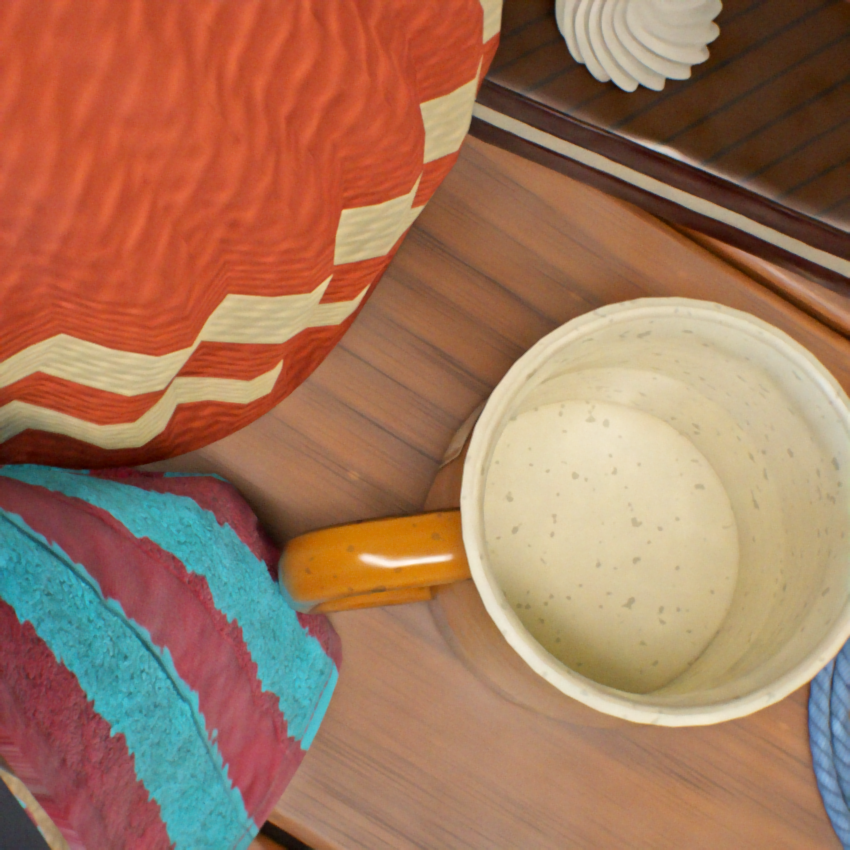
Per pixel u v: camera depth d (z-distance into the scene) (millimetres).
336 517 486
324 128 351
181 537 404
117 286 344
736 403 450
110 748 367
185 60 327
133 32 322
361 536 404
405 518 407
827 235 471
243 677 428
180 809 414
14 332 363
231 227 348
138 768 382
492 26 422
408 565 403
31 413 442
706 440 483
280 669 448
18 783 1189
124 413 421
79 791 356
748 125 467
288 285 377
